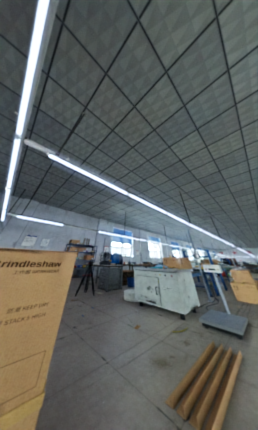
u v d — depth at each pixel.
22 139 1.175
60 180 4.051
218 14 1.298
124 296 2.425
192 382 0.770
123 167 3.438
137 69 1.680
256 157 3.033
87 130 2.479
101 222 7.485
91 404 0.641
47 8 0.561
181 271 1.960
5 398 0.246
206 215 6.798
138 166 3.392
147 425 0.563
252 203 5.347
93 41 1.472
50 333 0.327
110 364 0.892
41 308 0.336
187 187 4.297
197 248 17.506
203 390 0.723
